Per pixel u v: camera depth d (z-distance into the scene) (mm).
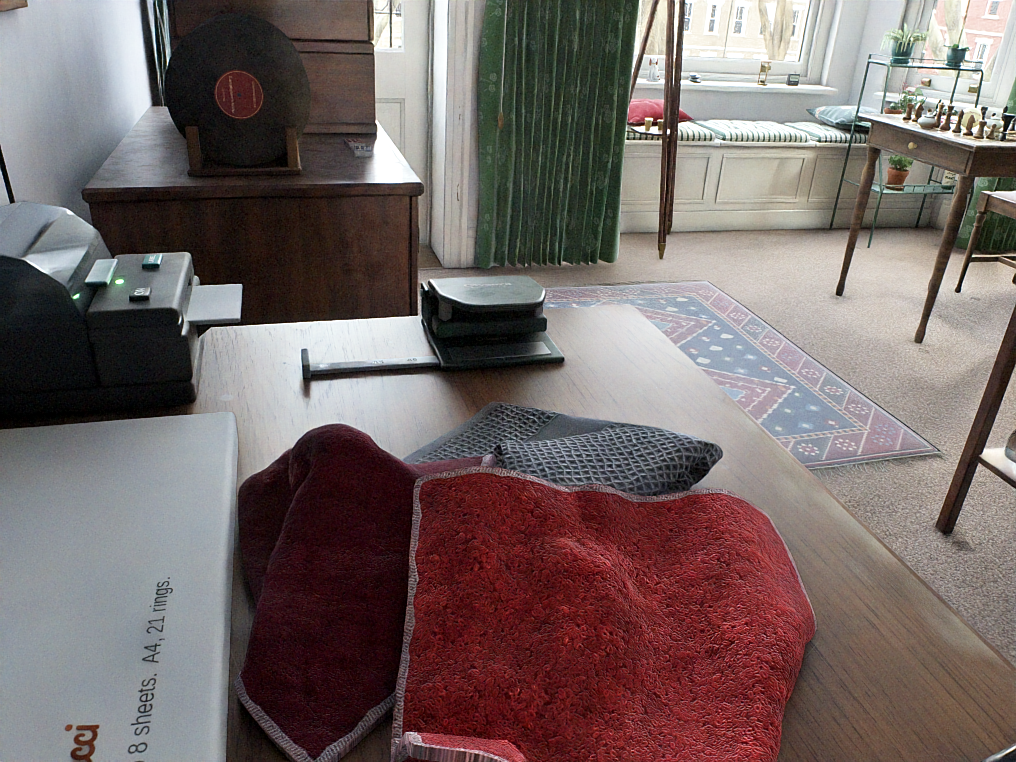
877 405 2380
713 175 3871
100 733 291
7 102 1074
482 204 3141
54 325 514
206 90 1380
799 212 4083
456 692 337
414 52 3161
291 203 1428
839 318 3015
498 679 343
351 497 409
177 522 404
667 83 3300
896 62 3691
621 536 417
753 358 2628
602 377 646
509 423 561
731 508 435
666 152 3392
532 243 3236
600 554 394
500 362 650
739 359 2614
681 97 4170
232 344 664
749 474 529
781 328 2892
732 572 396
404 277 1548
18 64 1131
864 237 4063
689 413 600
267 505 439
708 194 3911
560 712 335
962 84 4111
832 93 4278
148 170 1441
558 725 332
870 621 409
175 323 534
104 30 1748
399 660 361
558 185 3167
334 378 620
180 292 558
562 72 2964
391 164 1579
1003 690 371
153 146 1627
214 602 355
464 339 684
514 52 2866
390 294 1557
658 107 3703
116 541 388
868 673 377
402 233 1507
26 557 373
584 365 665
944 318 3082
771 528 448
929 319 3062
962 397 2467
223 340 670
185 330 547
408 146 3323
